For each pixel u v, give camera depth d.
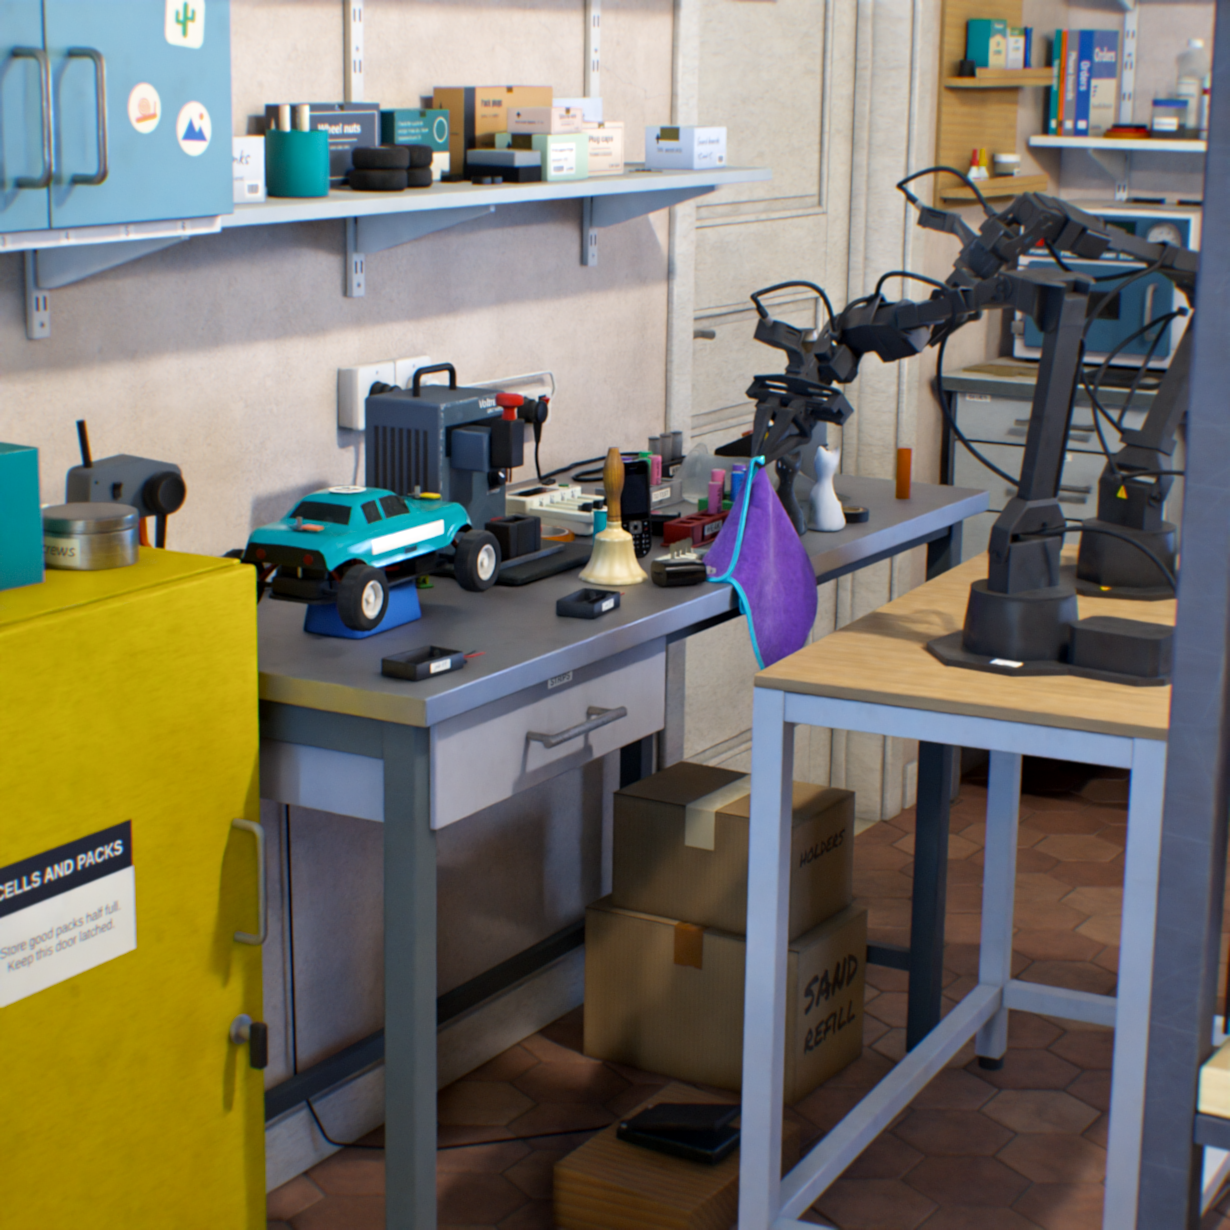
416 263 3.494
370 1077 3.624
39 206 2.252
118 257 2.776
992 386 4.994
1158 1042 0.949
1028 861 4.894
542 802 3.968
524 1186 3.478
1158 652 2.896
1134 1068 2.816
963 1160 3.580
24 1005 2.346
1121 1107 2.832
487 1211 3.403
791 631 3.142
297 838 3.421
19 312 2.842
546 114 3.356
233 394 3.186
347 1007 3.573
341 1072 3.464
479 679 2.606
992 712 2.810
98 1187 2.470
